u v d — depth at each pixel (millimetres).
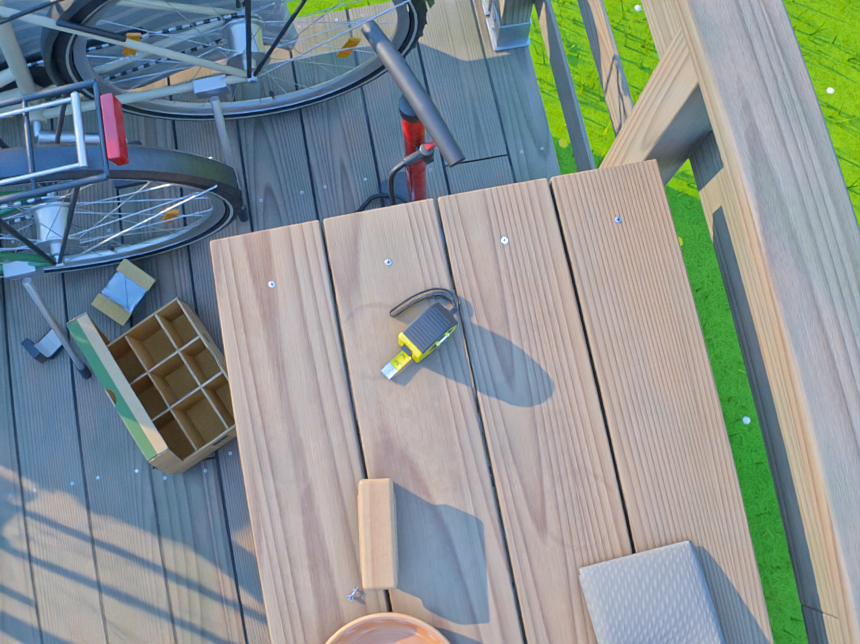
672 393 810
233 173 1263
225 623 1525
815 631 826
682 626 734
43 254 1216
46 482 1580
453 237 844
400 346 814
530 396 810
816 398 608
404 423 807
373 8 1783
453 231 845
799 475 814
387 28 1772
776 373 830
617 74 1169
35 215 1302
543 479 794
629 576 755
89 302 1654
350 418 808
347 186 1699
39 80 1429
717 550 778
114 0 1116
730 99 659
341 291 834
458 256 840
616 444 800
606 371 815
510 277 835
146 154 1085
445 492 793
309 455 801
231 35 1363
